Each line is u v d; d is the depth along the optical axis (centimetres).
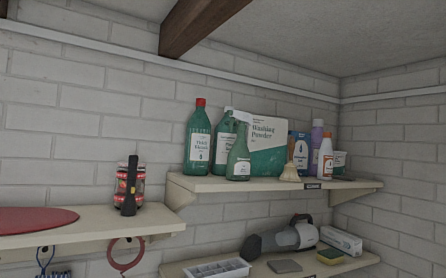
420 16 71.9
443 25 75.7
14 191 69.4
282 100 117.1
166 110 90.3
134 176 70.4
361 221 120.9
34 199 71.6
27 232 52.6
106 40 80.7
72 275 76.0
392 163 111.2
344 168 120.7
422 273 98.4
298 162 106.8
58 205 74.3
